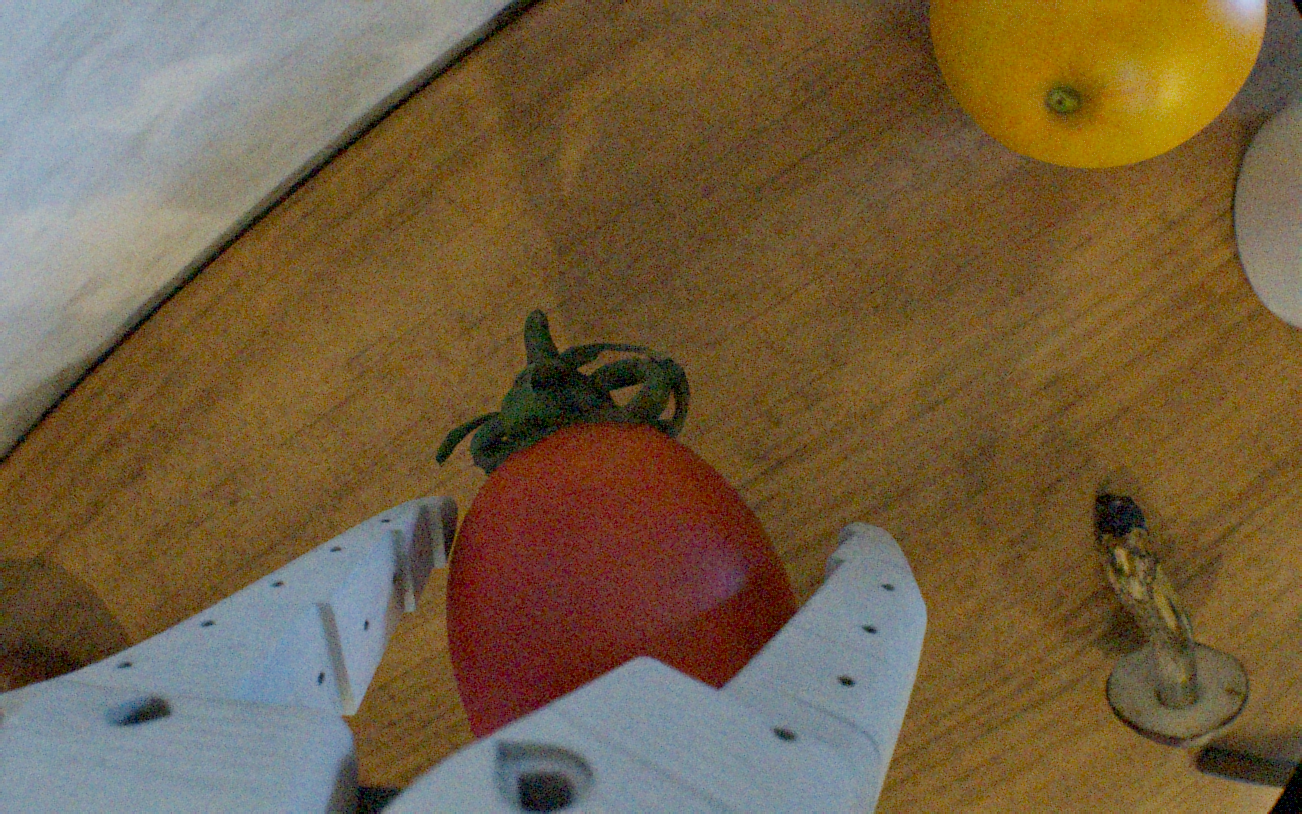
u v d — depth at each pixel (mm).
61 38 80
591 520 87
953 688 174
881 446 164
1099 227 152
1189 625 146
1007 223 154
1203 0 85
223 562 181
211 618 70
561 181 159
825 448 165
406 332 167
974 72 113
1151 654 164
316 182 162
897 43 149
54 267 128
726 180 156
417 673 183
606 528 86
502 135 158
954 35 114
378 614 87
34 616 190
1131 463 161
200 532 180
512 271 163
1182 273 153
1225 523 162
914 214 155
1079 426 161
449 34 152
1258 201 137
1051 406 160
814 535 169
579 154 157
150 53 96
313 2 111
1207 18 86
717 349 163
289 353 170
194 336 170
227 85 117
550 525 88
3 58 75
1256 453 159
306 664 71
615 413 111
